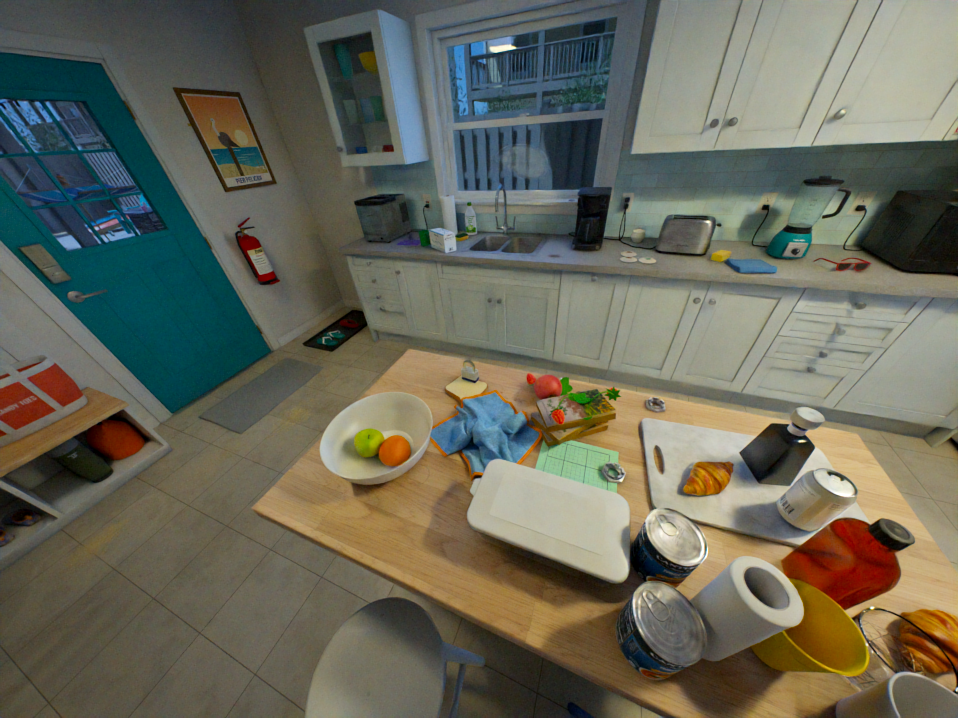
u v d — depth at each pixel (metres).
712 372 1.904
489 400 0.903
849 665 0.367
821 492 0.510
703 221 1.658
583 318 2.010
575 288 1.911
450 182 2.419
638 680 0.434
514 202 2.249
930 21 1.104
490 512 0.559
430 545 0.595
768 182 1.725
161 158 1.986
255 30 2.242
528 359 2.453
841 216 1.698
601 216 1.948
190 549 1.496
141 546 1.522
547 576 0.542
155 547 1.514
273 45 2.256
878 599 0.489
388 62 1.789
